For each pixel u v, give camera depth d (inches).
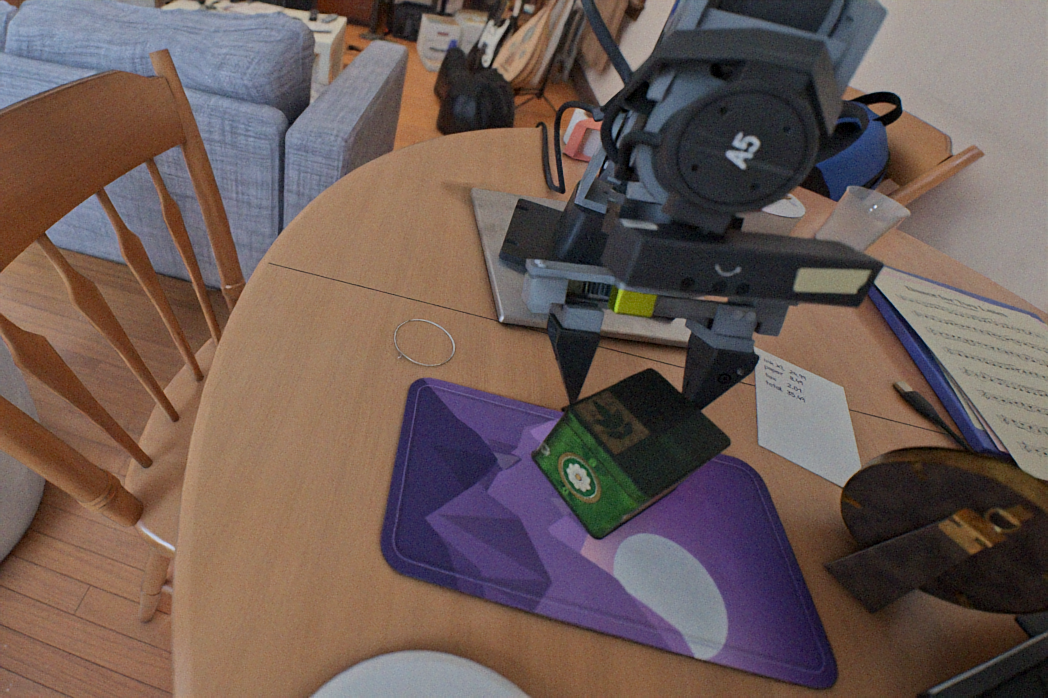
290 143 36.57
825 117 7.72
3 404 14.53
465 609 9.88
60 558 33.99
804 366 16.80
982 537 8.82
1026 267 25.97
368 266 18.32
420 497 11.54
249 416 12.83
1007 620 10.50
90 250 50.94
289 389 13.64
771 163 7.53
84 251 51.71
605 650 9.53
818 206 27.84
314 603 9.68
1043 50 26.93
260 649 8.97
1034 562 8.17
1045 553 7.95
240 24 39.55
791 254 8.32
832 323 18.99
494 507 11.55
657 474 9.98
